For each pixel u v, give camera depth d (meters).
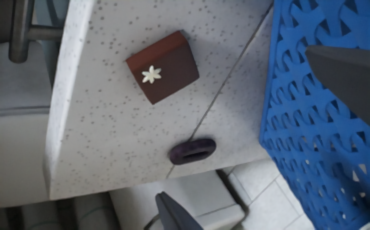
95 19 0.119
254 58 0.190
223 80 0.192
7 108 0.661
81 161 0.184
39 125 0.684
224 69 0.184
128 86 0.156
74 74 0.135
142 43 0.140
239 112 0.232
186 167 0.260
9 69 0.833
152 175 0.241
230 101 0.214
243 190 0.763
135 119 0.179
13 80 0.779
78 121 0.158
